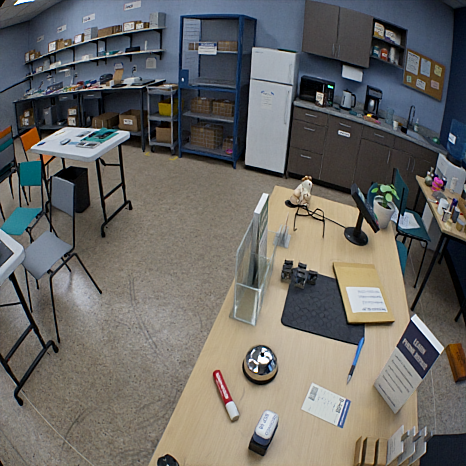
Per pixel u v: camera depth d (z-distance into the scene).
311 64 3.446
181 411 0.538
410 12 2.529
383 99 3.290
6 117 4.722
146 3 3.646
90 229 2.622
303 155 3.493
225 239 2.665
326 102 3.238
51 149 2.270
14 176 3.557
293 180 3.727
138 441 1.240
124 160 3.937
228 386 0.597
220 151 3.934
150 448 1.223
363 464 0.422
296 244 1.012
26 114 5.079
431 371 1.591
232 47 3.265
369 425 0.512
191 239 2.628
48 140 2.497
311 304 0.795
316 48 3.040
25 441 0.987
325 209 1.216
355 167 3.326
